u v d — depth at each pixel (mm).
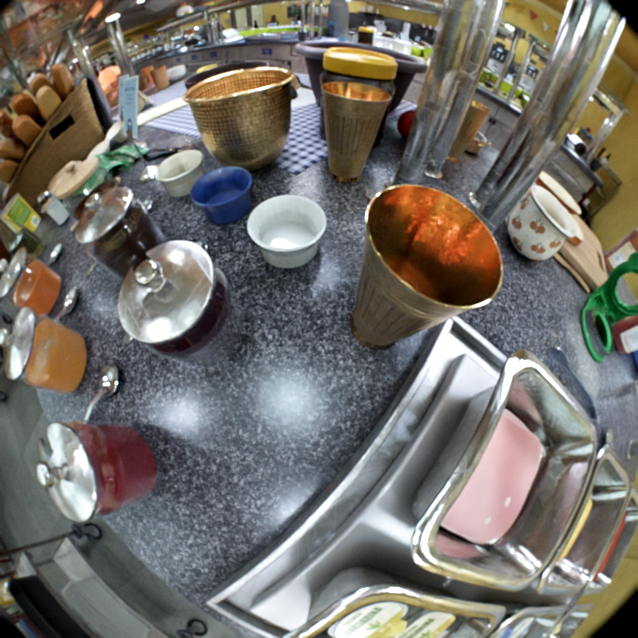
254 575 117
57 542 484
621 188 919
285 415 199
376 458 173
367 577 95
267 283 248
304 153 344
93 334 222
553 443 131
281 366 216
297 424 196
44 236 299
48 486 68
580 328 230
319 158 337
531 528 91
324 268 256
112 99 636
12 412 814
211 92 244
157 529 144
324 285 248
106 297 242
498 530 105
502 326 232
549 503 94
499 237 288
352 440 190
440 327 213
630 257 145
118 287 247
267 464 181
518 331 229
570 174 718
